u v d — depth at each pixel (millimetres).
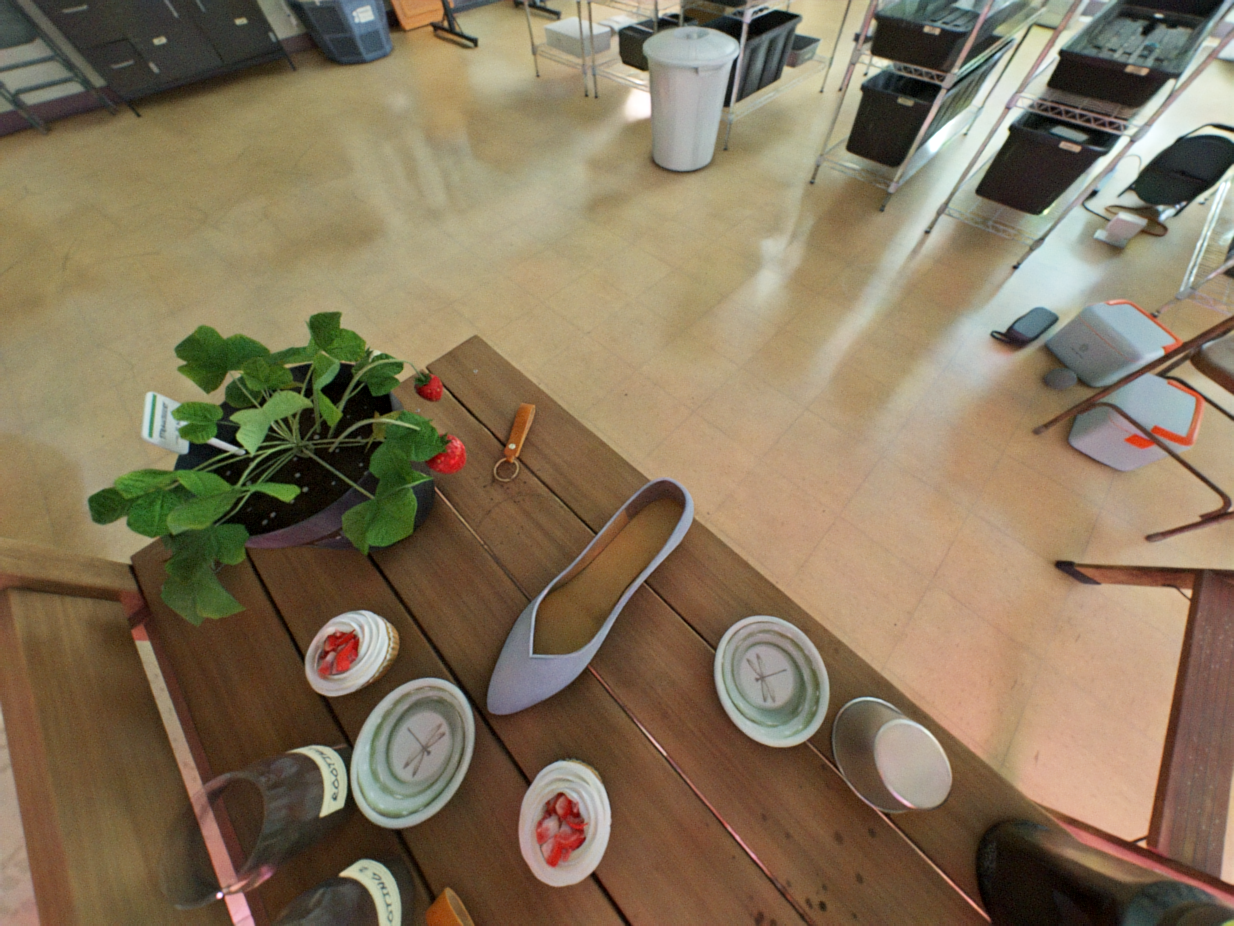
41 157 2666
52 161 2635
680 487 349
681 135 2239
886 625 1133
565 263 1994
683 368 1632
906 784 282
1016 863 271
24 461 1459
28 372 1682
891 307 1793
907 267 1933
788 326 1744
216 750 339
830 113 2800
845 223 2127
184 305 1882
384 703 335
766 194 2284
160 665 391
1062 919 235
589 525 435
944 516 1293
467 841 307
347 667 326
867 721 315
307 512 319
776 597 393
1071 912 233
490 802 318
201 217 2263
